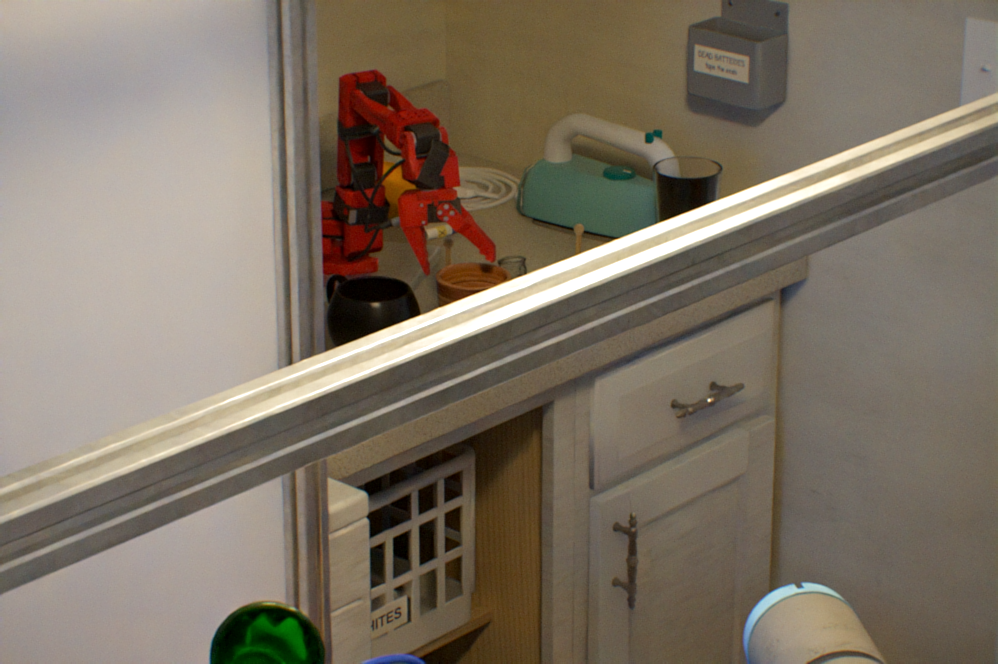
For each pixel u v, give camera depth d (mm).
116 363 2399
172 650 2539
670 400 3547
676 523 3635
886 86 3522
